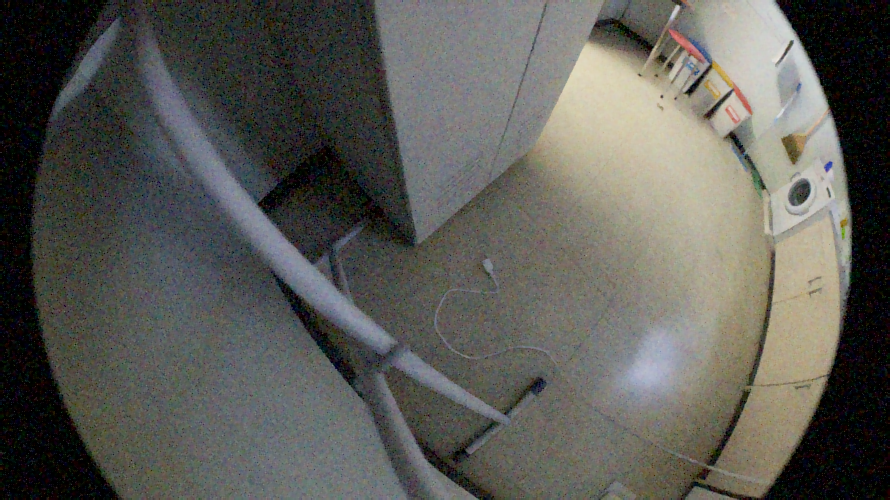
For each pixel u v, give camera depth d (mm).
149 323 144
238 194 126
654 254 728
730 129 904
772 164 719
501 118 419
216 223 465
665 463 464
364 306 665
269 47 363
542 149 835
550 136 856
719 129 1006
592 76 1015
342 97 300
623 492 440
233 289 386
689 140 947
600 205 776
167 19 117
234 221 127
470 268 704
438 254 713
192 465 81
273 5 220
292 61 366
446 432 566
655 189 814
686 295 681
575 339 646
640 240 743
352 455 315
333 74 262
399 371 616
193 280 278
